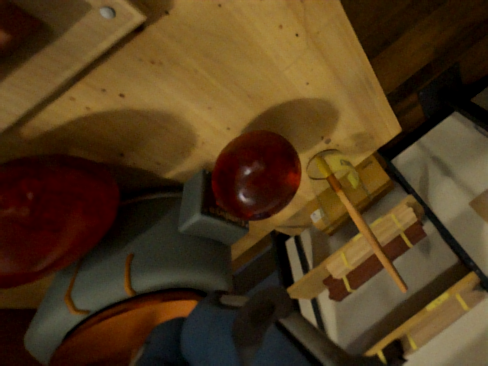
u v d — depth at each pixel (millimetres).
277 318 59
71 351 170
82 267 182
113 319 171
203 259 213
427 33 1446
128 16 153
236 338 56
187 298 199
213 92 220
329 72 261
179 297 195
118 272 178
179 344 73
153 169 237
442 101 1795
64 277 182
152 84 195
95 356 180
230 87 224
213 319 64
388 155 1925
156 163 235
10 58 141
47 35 142
